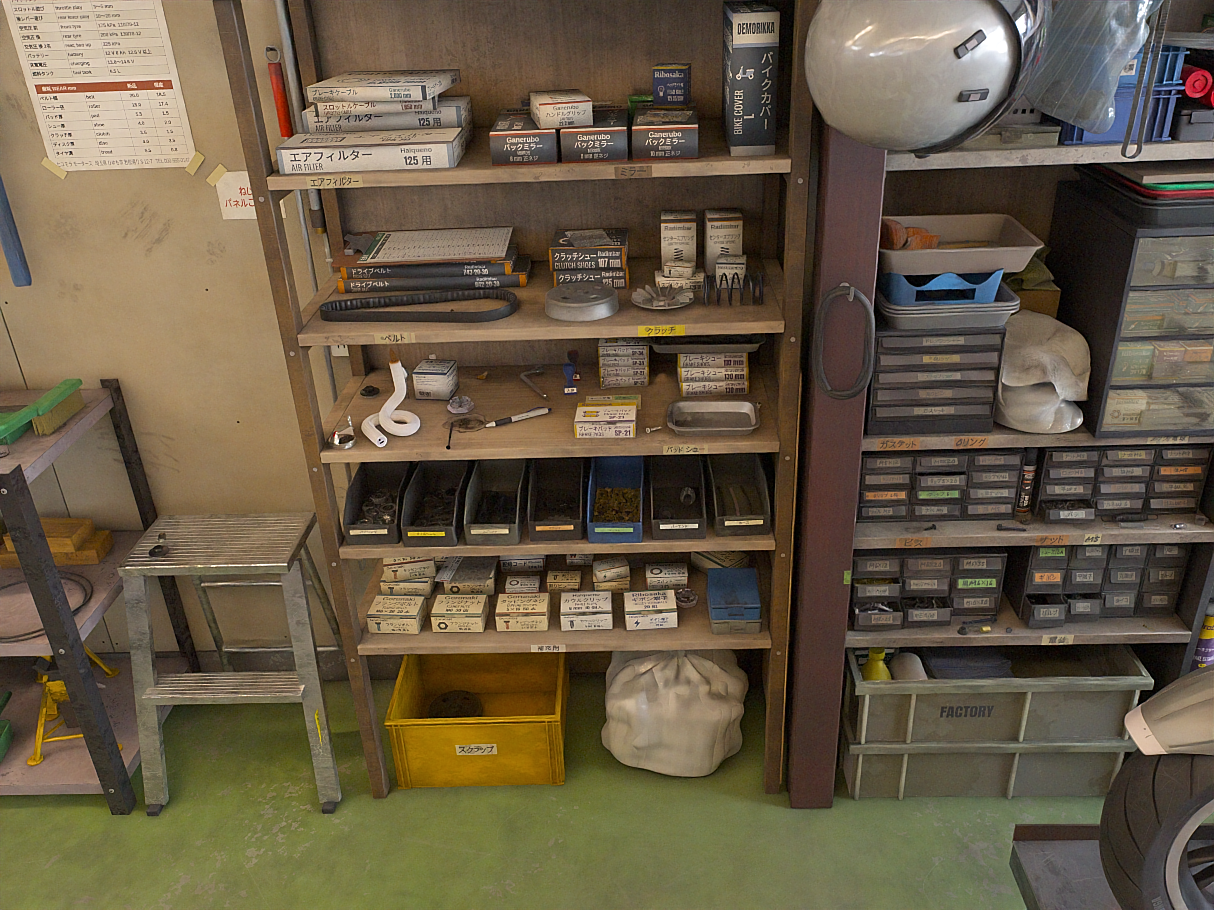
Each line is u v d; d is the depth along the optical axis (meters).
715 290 1.782
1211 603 2.121
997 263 1.736
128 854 2.172
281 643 2.599
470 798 2.270
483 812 2.233
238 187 2.063
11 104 2.001
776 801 2.228
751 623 2.055
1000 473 1.921
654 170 1.622
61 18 1.925
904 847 2.106
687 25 1.894
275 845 2.176
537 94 1.718
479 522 2.027
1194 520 1.943
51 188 2.075
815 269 1.712
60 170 2.055
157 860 2.155
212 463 2.361
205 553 2.127
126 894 2.082
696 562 2.271
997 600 2.072
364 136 1.705
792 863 2.081
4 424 1.933
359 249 1.922
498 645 2.068
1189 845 1.519
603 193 2.041
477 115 1.977
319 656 2.610
